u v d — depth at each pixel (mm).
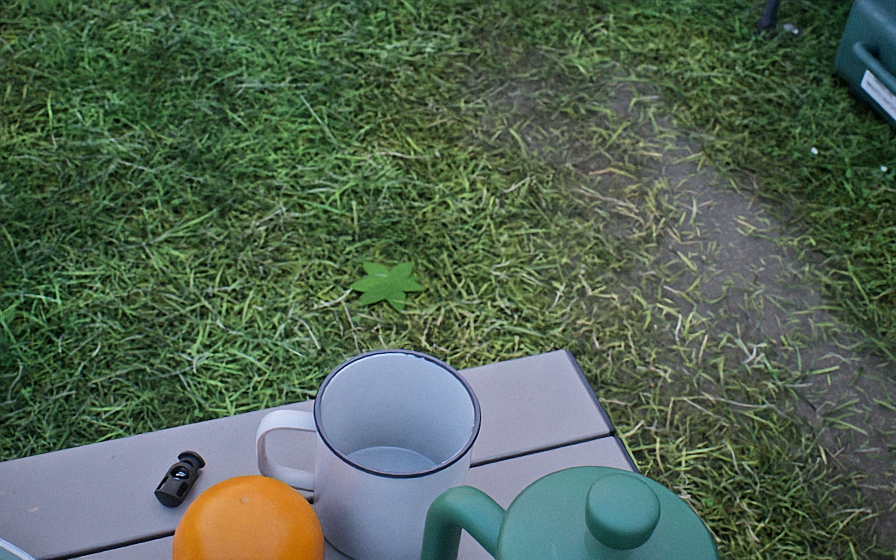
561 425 854
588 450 840
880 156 2302
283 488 713
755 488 1713
